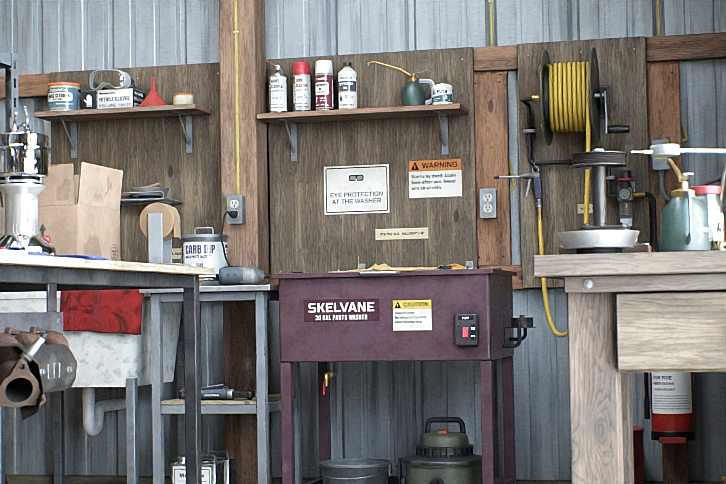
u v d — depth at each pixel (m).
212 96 5.743
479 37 5.553
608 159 3.027
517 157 5.500
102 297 5.184
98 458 5.852
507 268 5.453
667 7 5.390
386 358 4.918
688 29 5.371
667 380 5.113
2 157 3.217
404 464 5.089
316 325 4.981
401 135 5.556
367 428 5.597
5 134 3.216
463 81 5.507
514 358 5.472
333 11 5.714
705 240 2.677
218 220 5.717
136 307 5.160
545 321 5.450
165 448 5.786
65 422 5.895
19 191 3.227
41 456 5.932
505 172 5.470
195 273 3.604
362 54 5.605
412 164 5.540
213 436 5.743
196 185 5.744
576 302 2.753
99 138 5.850
